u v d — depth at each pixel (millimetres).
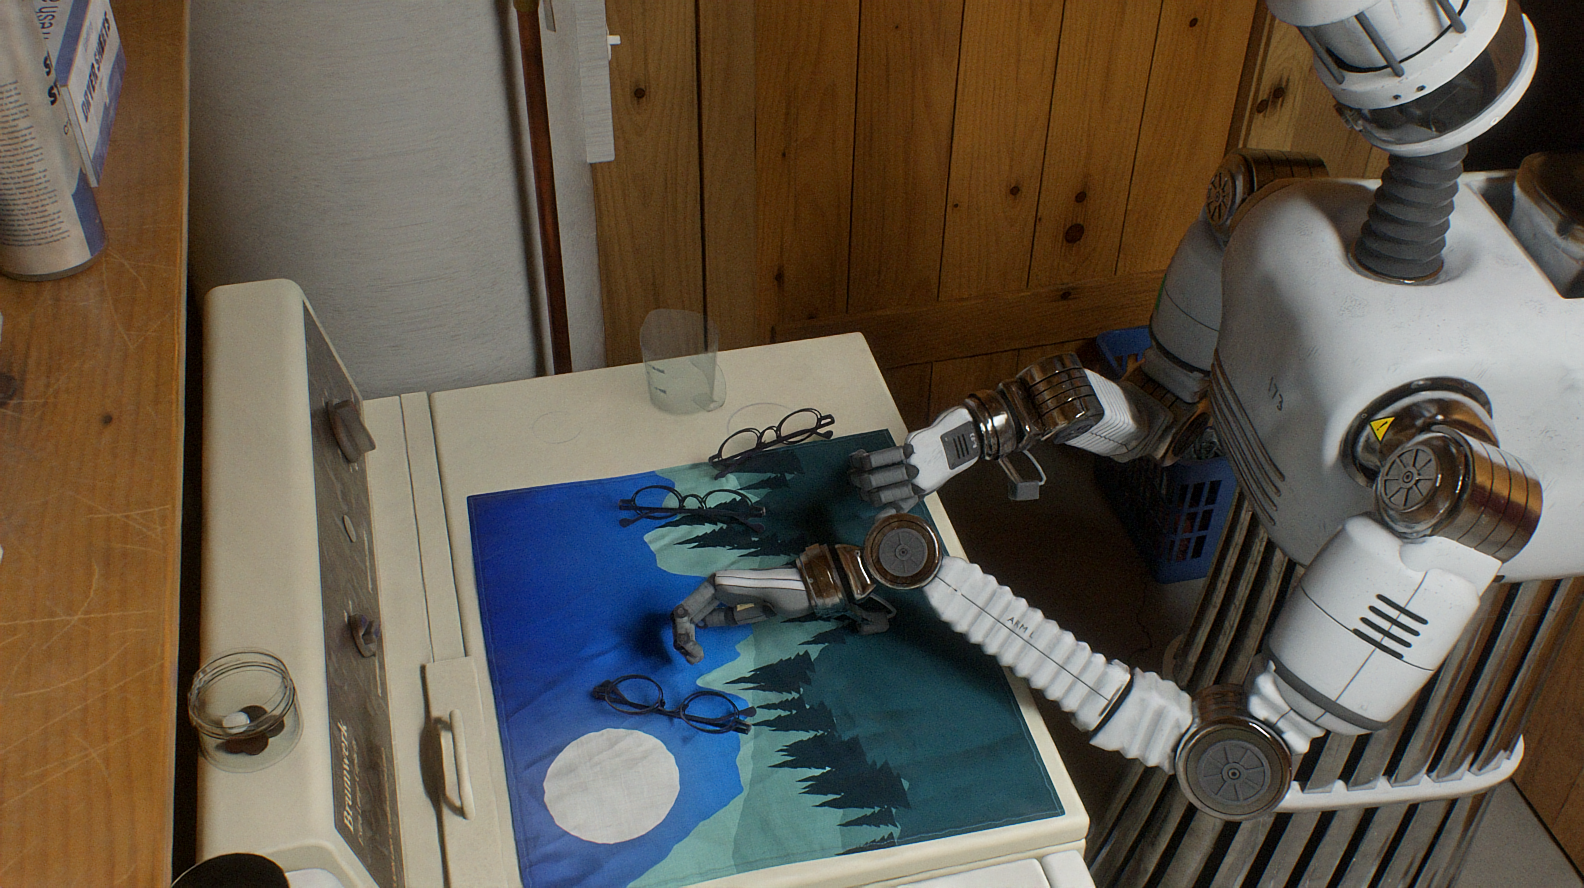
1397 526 1340
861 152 2630
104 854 723
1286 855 1838
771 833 1380
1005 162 2710
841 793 1411
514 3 1688
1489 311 1393
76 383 957
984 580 1440
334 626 1376
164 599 833
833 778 1423
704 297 2699
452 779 1409
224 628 1321
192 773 1962
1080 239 2851
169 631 820
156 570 848
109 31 1189
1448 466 1312
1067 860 1366
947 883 1348
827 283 2779
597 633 1543
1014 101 2639
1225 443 1629
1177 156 2788
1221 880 1869
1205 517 2932
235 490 1439
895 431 1762
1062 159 2734
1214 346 1739
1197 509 2747
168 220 1081
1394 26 1255
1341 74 1312
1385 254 1436
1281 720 1397
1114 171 2776
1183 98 2716
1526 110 2869
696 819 1390
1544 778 2487
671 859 1360
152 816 737
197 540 1672
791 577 1447
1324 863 1856
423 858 1360
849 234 2729
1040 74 2619
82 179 1018
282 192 1781
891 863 1367
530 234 1920
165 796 749
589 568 1605
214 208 1836
